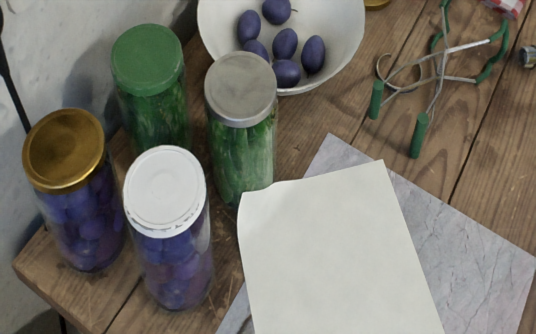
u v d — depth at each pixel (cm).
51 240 72.0
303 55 83.8
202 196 58.1
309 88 78.0
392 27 91.2
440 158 78.8
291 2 91.3
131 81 65.4
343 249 71.6
